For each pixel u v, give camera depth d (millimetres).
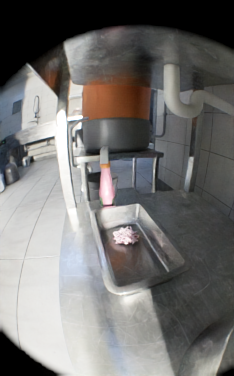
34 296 315
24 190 1120
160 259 321
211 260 313
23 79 1177
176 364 102
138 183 1245
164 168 1004
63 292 221
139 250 346
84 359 101
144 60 156
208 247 354
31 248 512
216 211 525
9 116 1670
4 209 783
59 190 1096
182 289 249
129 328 175
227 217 488
